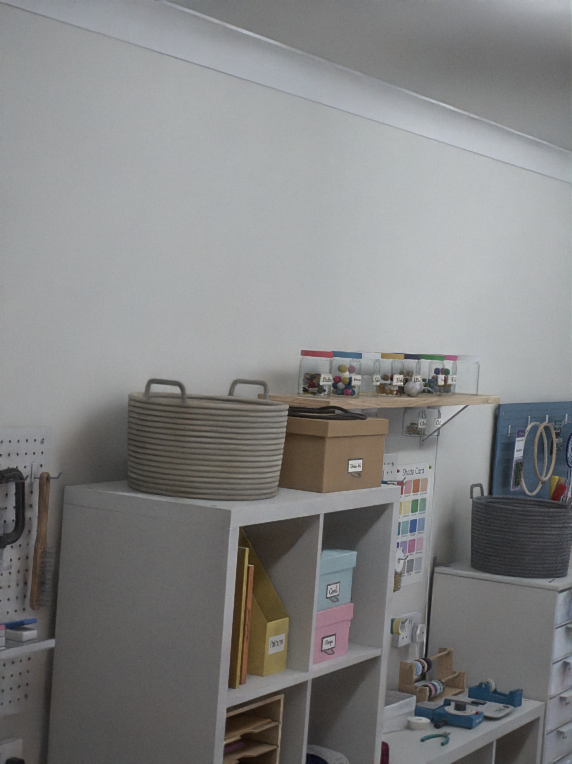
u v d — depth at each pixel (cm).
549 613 472.0
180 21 341.4
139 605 314.4
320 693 376.7
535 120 473.8
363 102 424.6
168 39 343.1
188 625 308.9
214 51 359.0
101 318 332.7
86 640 320.5
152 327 349.4
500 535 482.1
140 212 341.8
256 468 320.4
